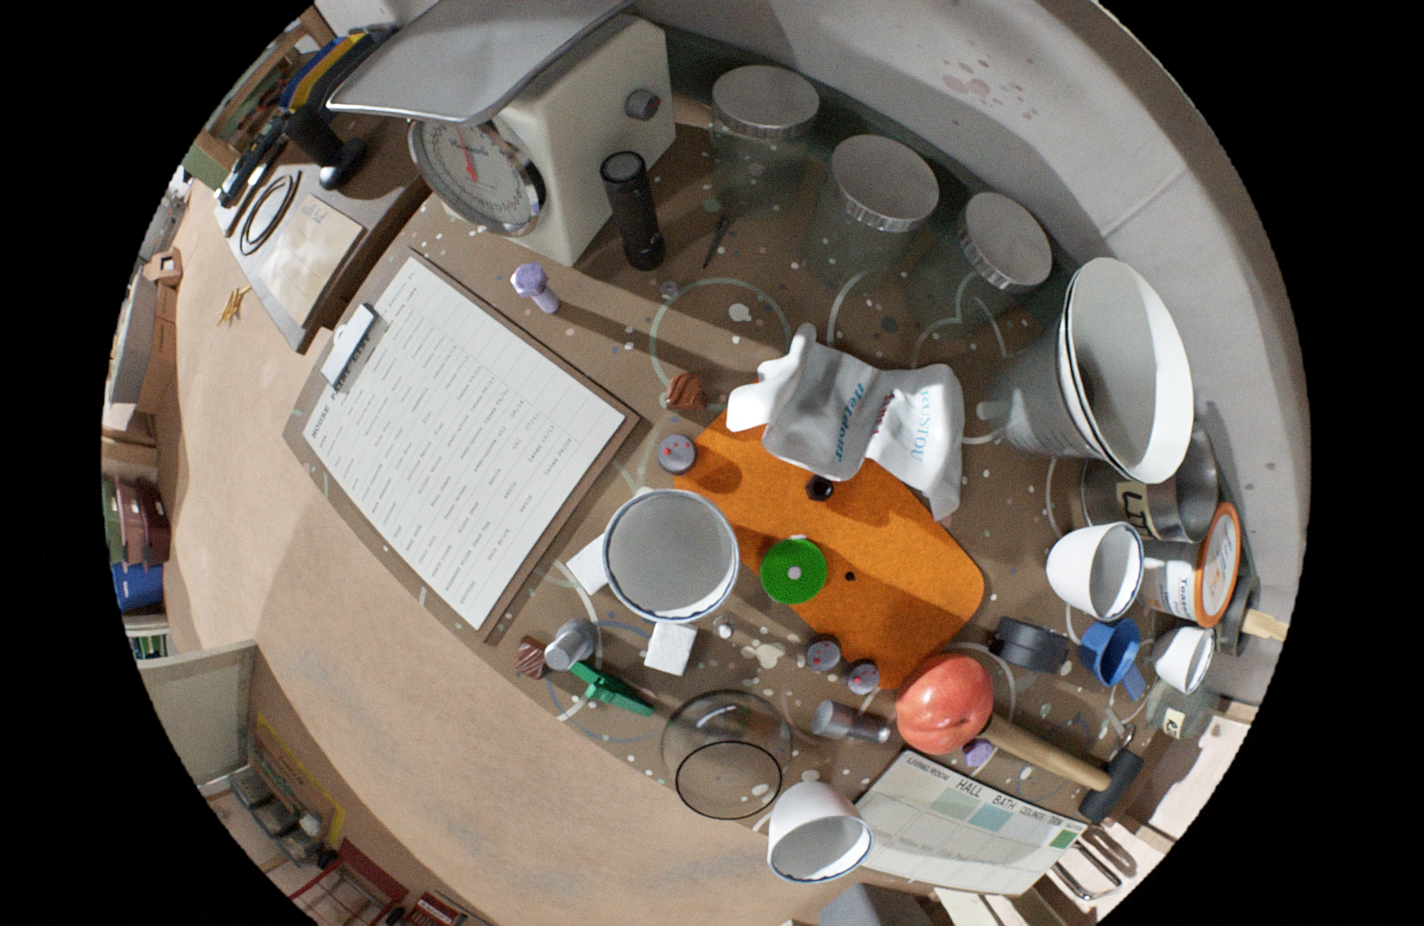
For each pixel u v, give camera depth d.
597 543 0.366
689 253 0.400
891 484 0.380
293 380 1.252
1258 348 0.153
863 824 0.282
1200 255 0.171
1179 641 0.307
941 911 0.997
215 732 0.848
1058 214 0.280
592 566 0.365
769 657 0.373
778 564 0.366
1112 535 0.314
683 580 0.349
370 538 0.386
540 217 0.323
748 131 0.277
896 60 0.252
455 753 1.156
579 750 1.157
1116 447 0.254
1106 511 0.339
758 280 0.397
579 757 1.155
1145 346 0.248
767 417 0.315
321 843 1.076
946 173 0.315
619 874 1.118
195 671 0.748
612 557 0.302
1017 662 0.318
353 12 0.345
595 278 0.399
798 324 0.394
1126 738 0.353
